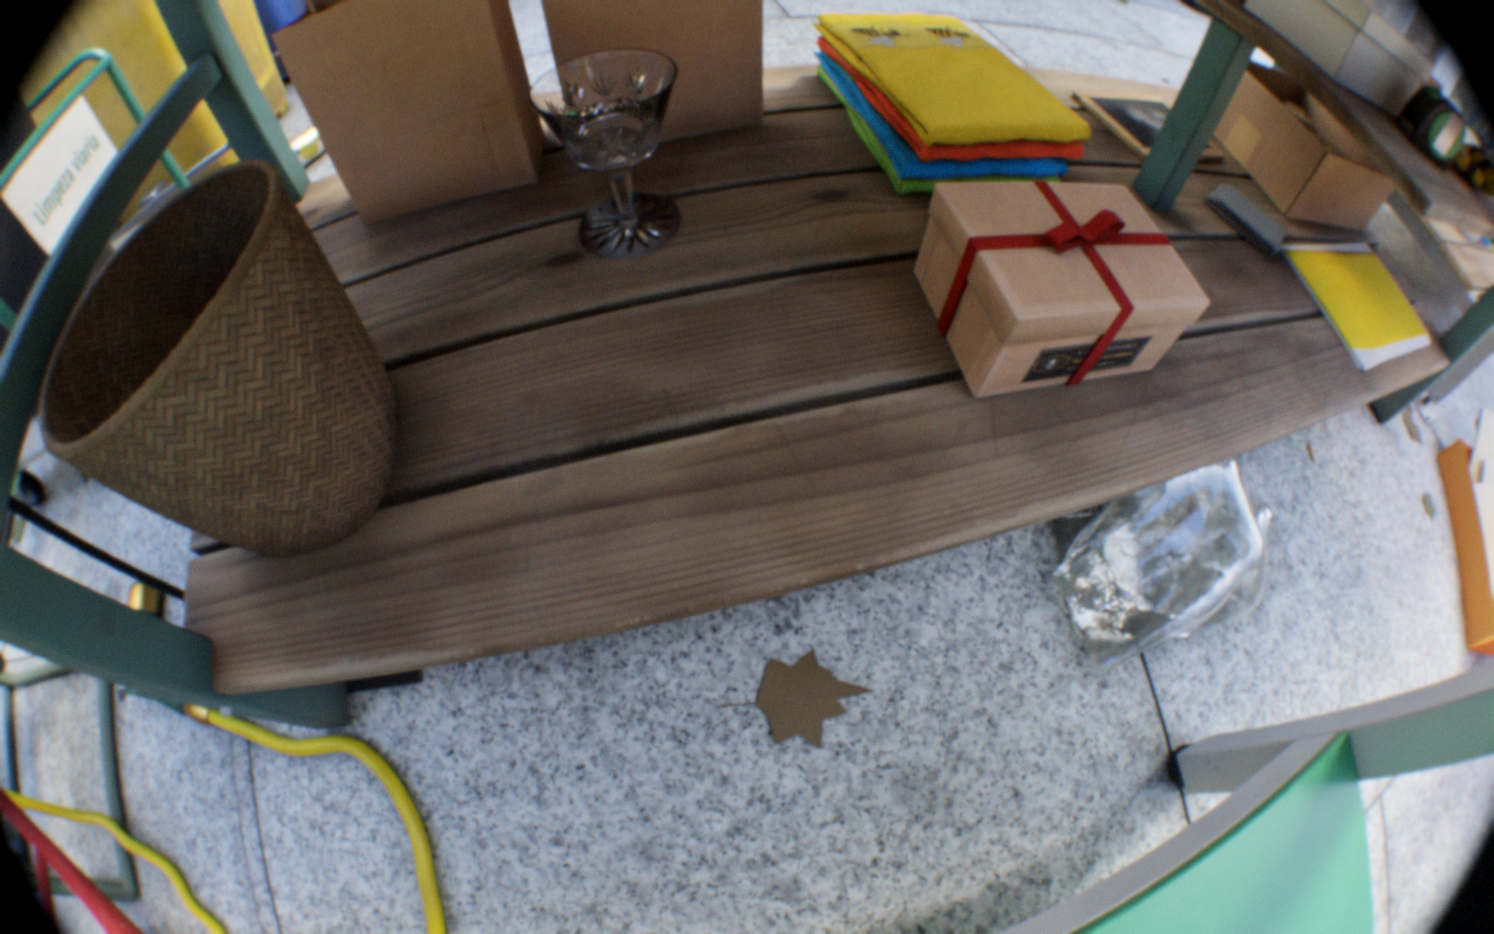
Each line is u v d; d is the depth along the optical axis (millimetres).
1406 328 439
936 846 422
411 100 372
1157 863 238
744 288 420
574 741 463
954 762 453
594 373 389
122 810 374
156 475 189
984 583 520
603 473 358
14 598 134
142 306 244
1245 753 332
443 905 392
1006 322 315
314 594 322
